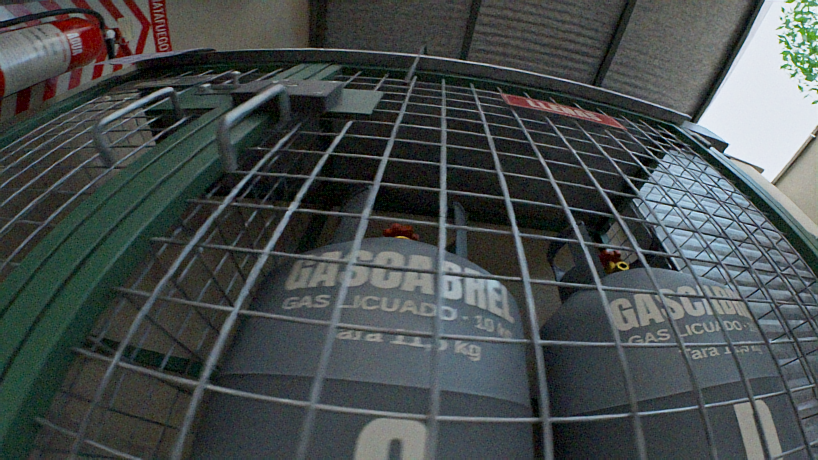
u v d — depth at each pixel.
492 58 2.055
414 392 0.204
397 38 1.975
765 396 0.140
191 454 0.196
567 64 2.015
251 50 0.544
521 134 0.704
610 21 1.669
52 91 0.488
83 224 0.177
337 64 0.557
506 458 0.197
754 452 0.163
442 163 0.295
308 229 0.778
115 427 0.396
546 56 1.997
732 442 0.178
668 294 0.205
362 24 1.897
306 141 0.757
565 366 0.346
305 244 0.740
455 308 0.267
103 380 0.116
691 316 0.284
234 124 0.309
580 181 0.796
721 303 0.289
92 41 0.423
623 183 0.784
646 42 1.740
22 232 0.521
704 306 0.289
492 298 0.300
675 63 1.818
